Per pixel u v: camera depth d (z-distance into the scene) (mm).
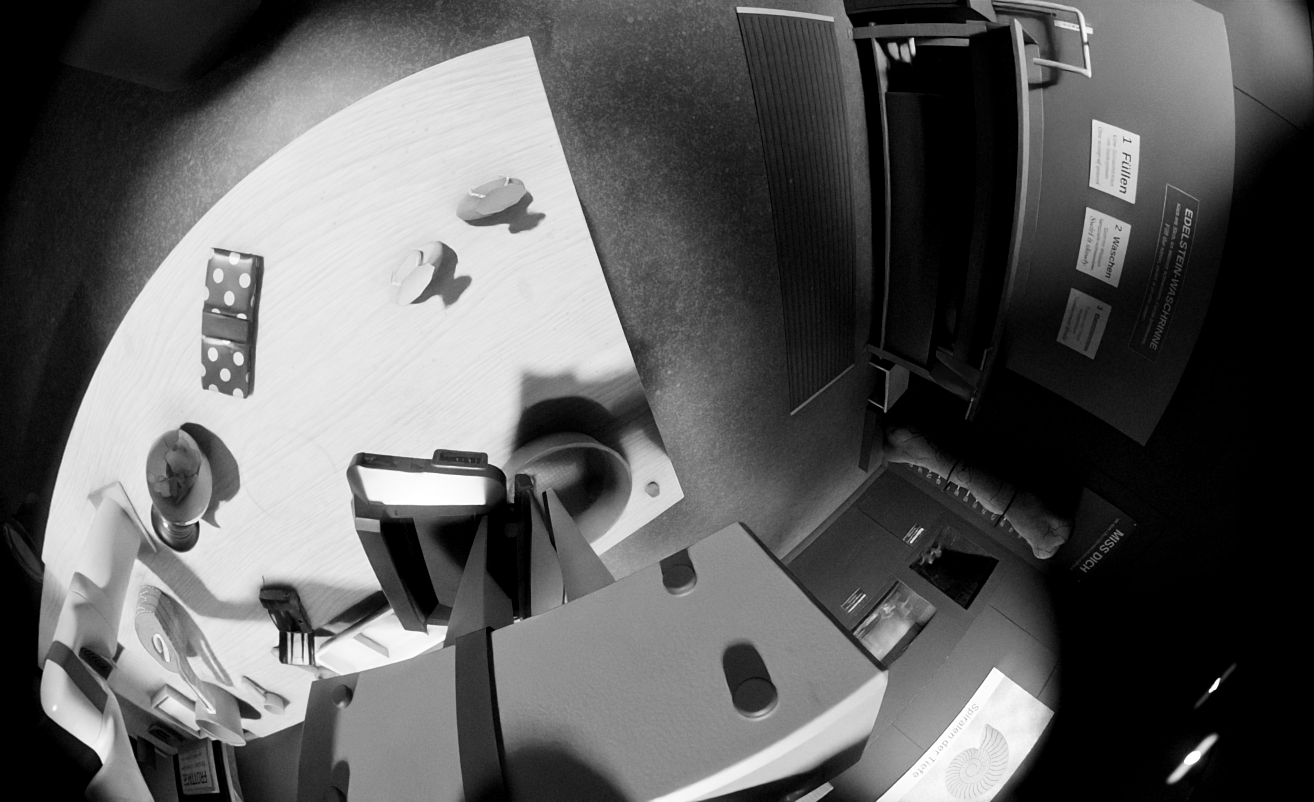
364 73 533
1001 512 2199
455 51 646
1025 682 1683
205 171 330
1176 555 1041
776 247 1578
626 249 1211
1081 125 927
